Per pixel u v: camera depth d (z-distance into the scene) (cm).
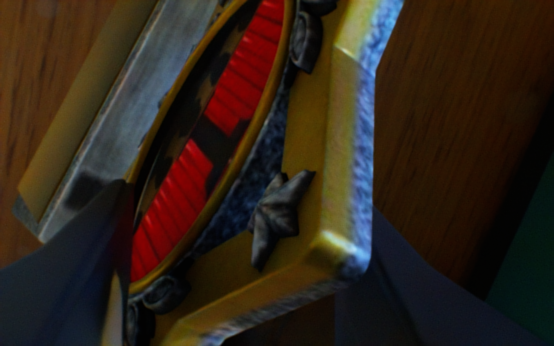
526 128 31.8
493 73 30.7
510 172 32.6
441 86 30.7
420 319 10.1
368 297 11.6
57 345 9.4
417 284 10.9
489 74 30.7
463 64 30.4
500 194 32.9
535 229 28.9
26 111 29.5
